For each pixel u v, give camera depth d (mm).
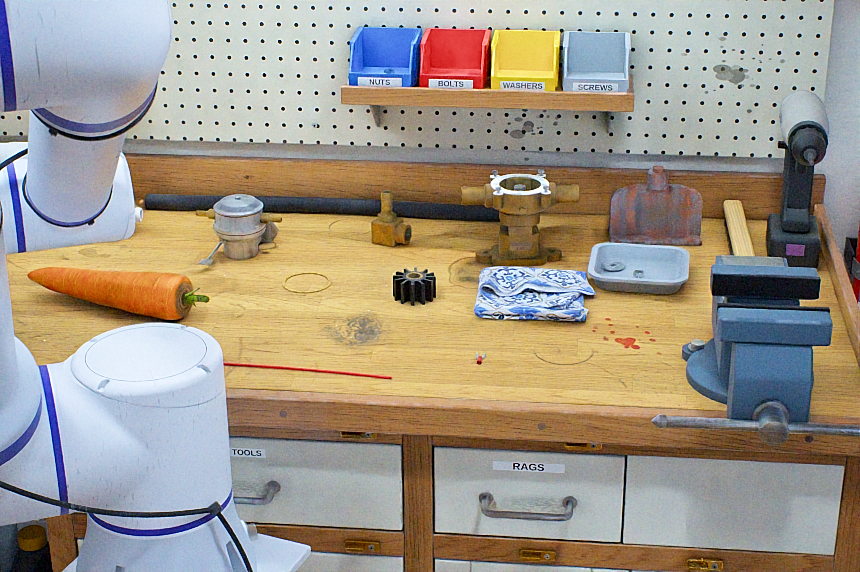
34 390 1469
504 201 2058
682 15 2129
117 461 1543
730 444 1726
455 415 1750
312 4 2181
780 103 2166
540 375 1811
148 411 1532
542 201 2054
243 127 2270
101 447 1534
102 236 1649
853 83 2167
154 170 2321
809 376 1569
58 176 1402
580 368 1827
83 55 1067
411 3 2164
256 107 2255
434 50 2179
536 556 1844
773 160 2227
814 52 2130
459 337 1905
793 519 1801
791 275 1671
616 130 2209
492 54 2095
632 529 1831
